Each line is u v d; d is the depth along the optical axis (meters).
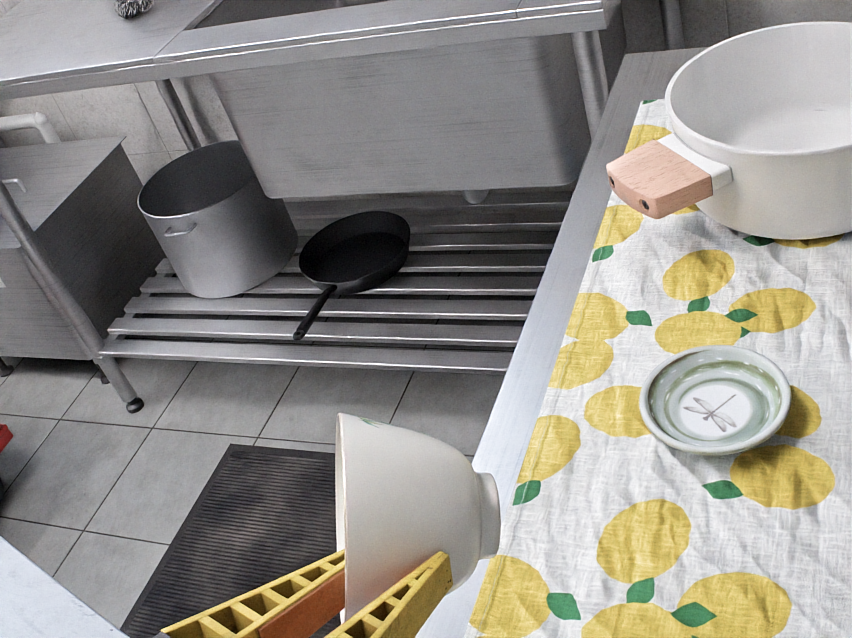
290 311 2.092
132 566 1.923
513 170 1.522
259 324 2.086
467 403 2.015
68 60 1.598
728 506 0.578
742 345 0.675
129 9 1.657
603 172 0.890
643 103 0.964
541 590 0.570
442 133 1.516
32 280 2.189
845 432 0.594
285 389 2.217
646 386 0.639
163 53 1.483
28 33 1.802
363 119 1.548
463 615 0.573
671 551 0.565
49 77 1.587
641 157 0.750
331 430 2.067
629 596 0.551
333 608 0.320
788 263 0.726
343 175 1.647
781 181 0.697
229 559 1.860
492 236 2.094
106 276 2.371
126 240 2.433
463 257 2.065
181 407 2.270
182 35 1.523
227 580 1.821
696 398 0.638
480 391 2.031
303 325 1.915
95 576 1.930
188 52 1.455
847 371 0.630
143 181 2.727
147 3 1.670
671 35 1.843
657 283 0.750
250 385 2.260
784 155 0.678
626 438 0.641
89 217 2.313
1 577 0.233
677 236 0.788
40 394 2.474
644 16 1.905
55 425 2.358
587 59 1.280
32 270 2.167
